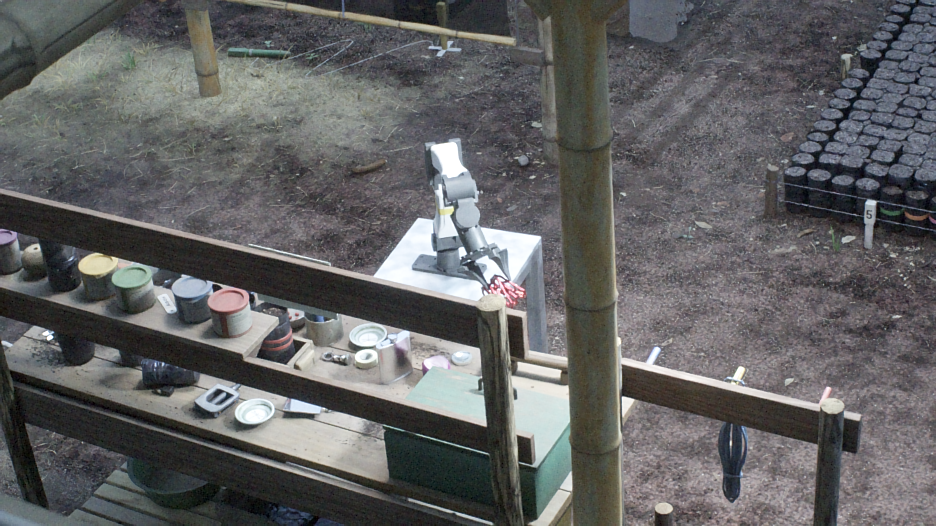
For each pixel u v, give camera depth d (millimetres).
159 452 4185
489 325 3359
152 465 4785
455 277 4561
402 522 3880
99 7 1791
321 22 7798
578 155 2861
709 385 3468
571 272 3011
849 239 5965
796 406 3389
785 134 6616
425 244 4710
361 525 3957
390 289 3525
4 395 4321
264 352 4193
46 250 4063
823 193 6007
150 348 4013
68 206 3896
